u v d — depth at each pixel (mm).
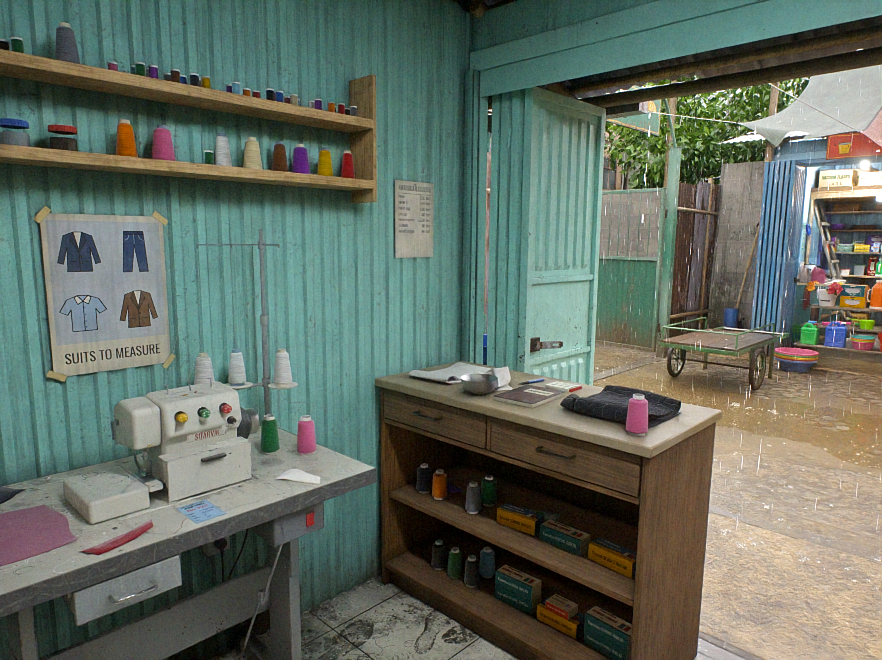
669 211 7075
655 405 1844
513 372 2415
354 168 2141
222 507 1386
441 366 2520
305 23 1970
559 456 1717
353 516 2370
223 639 2008
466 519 2149
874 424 4711
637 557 1622
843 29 2227
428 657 2006
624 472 1619
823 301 7103
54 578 1097
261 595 1695
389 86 2246
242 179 1789
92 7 1544
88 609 1147
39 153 1377
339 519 2321
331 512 2276
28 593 1070
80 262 1578
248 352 1958
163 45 1667
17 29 1439
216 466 1469
